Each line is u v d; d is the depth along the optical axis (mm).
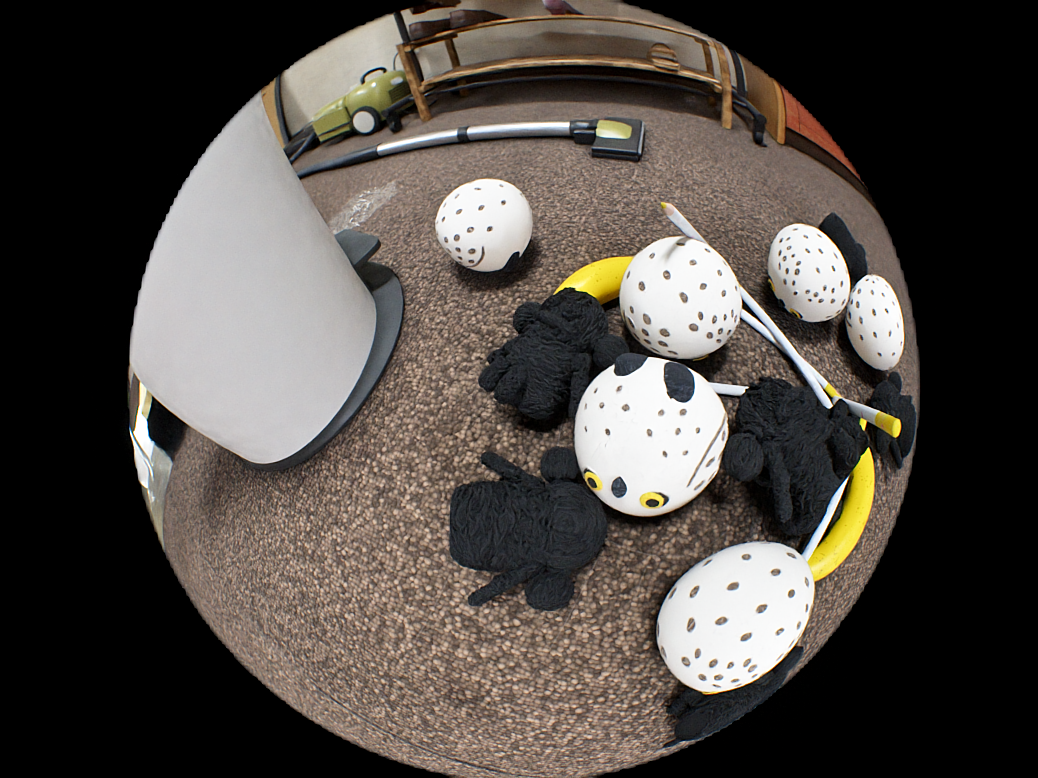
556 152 505
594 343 235
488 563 185
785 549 134
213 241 134
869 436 204
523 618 207
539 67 710
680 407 166
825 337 264
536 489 211
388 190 540
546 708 167
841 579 152
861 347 214
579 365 237
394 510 261
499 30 678
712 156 458
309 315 239
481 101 788
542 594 179
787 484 144
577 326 236
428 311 358
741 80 433
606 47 672
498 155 530
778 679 97
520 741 150
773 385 180
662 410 167
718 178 418
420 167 567
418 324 352
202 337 156
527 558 189
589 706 163
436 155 585
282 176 184
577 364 238
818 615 145
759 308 276
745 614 108
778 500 142
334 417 296
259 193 160
